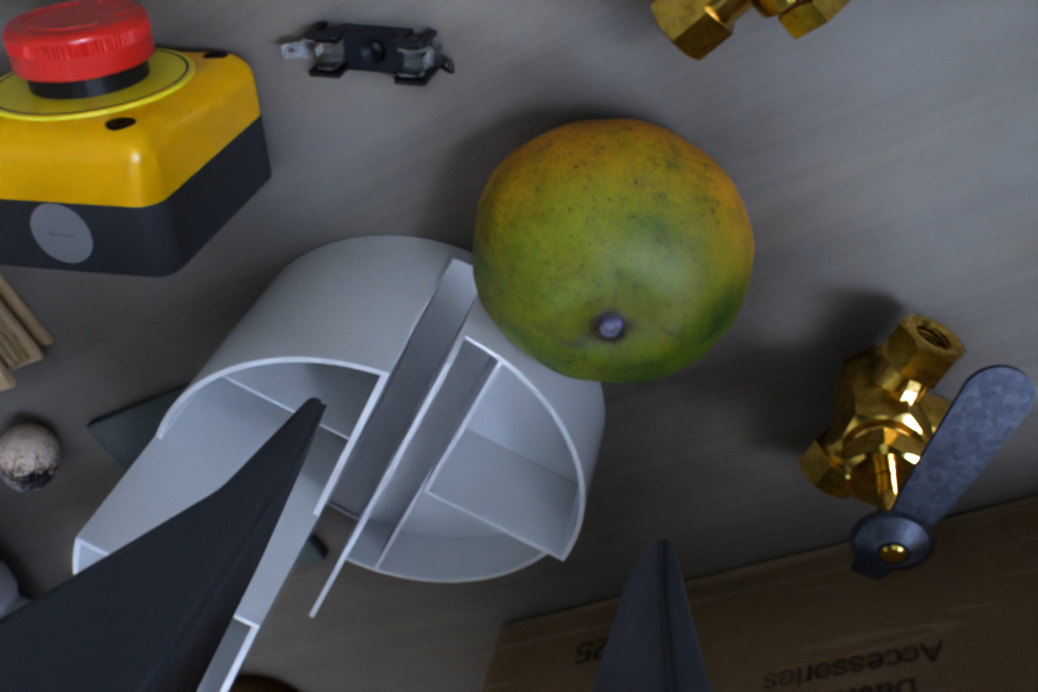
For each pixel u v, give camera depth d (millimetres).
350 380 349
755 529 392
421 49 306
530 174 278
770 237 323
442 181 339
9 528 503
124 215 283
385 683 502
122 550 124
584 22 299
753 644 368
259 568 310
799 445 365
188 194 295
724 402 362
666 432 376
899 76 287
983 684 306
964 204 303
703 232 271
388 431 399
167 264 291
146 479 317
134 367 420
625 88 307
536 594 441
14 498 488
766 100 299
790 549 393
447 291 356
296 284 342
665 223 268
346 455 315
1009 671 305
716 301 280
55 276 402
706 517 394
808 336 340
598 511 405
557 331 282
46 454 438
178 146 288
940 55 281
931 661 322
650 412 372
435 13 308
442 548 421
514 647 438
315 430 161
